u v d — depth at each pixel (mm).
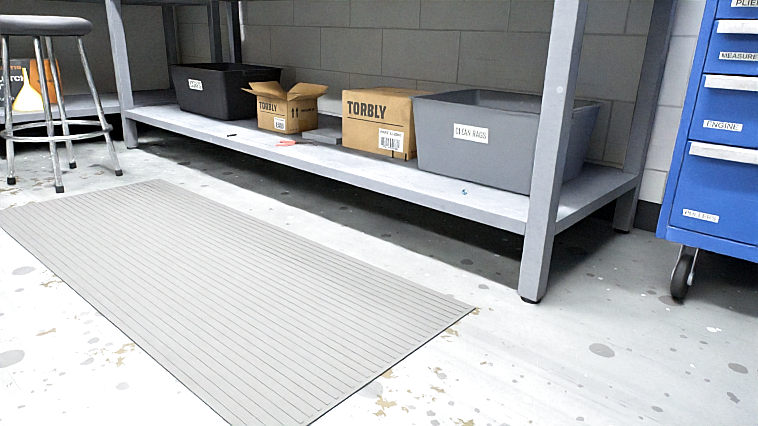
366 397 903
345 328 1101
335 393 905
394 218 1760
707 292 1306
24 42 2818
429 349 1044
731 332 1132
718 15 1066
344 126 1857
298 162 1699
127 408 863
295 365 977
